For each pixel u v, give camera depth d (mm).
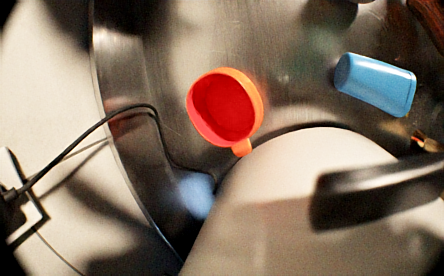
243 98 202
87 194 133
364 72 110
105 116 153
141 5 184
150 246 218
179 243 268
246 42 177
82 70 132
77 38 113
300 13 146
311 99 182
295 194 86
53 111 97
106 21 131
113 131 164
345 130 158
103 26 129
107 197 163
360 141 123
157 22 191
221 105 213
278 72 182
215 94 210
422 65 102
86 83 141
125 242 169
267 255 56
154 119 249
